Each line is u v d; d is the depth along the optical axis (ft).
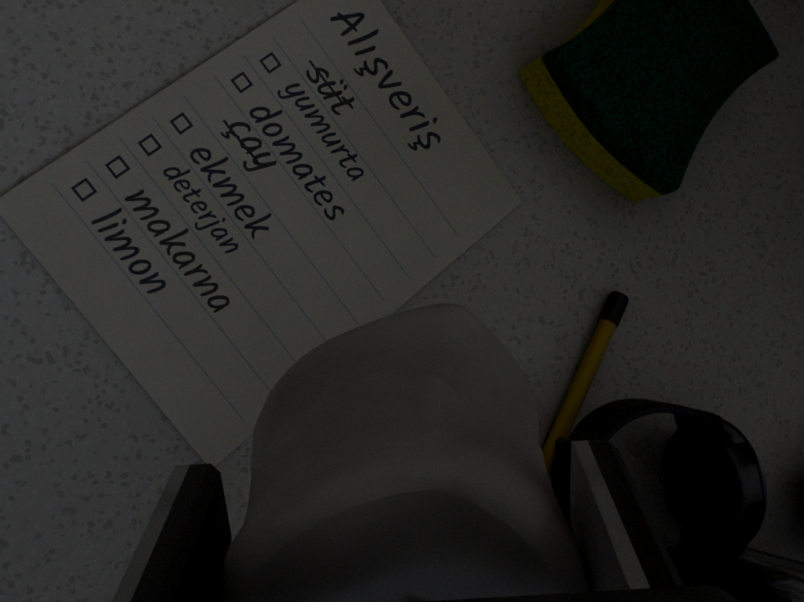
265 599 0.541
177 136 0.986
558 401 1.140
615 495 0.544
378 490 0.536
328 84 1.057
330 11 1.066
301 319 1.020
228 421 0.979
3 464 0.896
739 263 1.269
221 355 0.982
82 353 0.933
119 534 0.931
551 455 1.104
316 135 1.046
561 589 0.556
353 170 1.059
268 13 1.041
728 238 1.265
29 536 0.899
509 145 1.146
